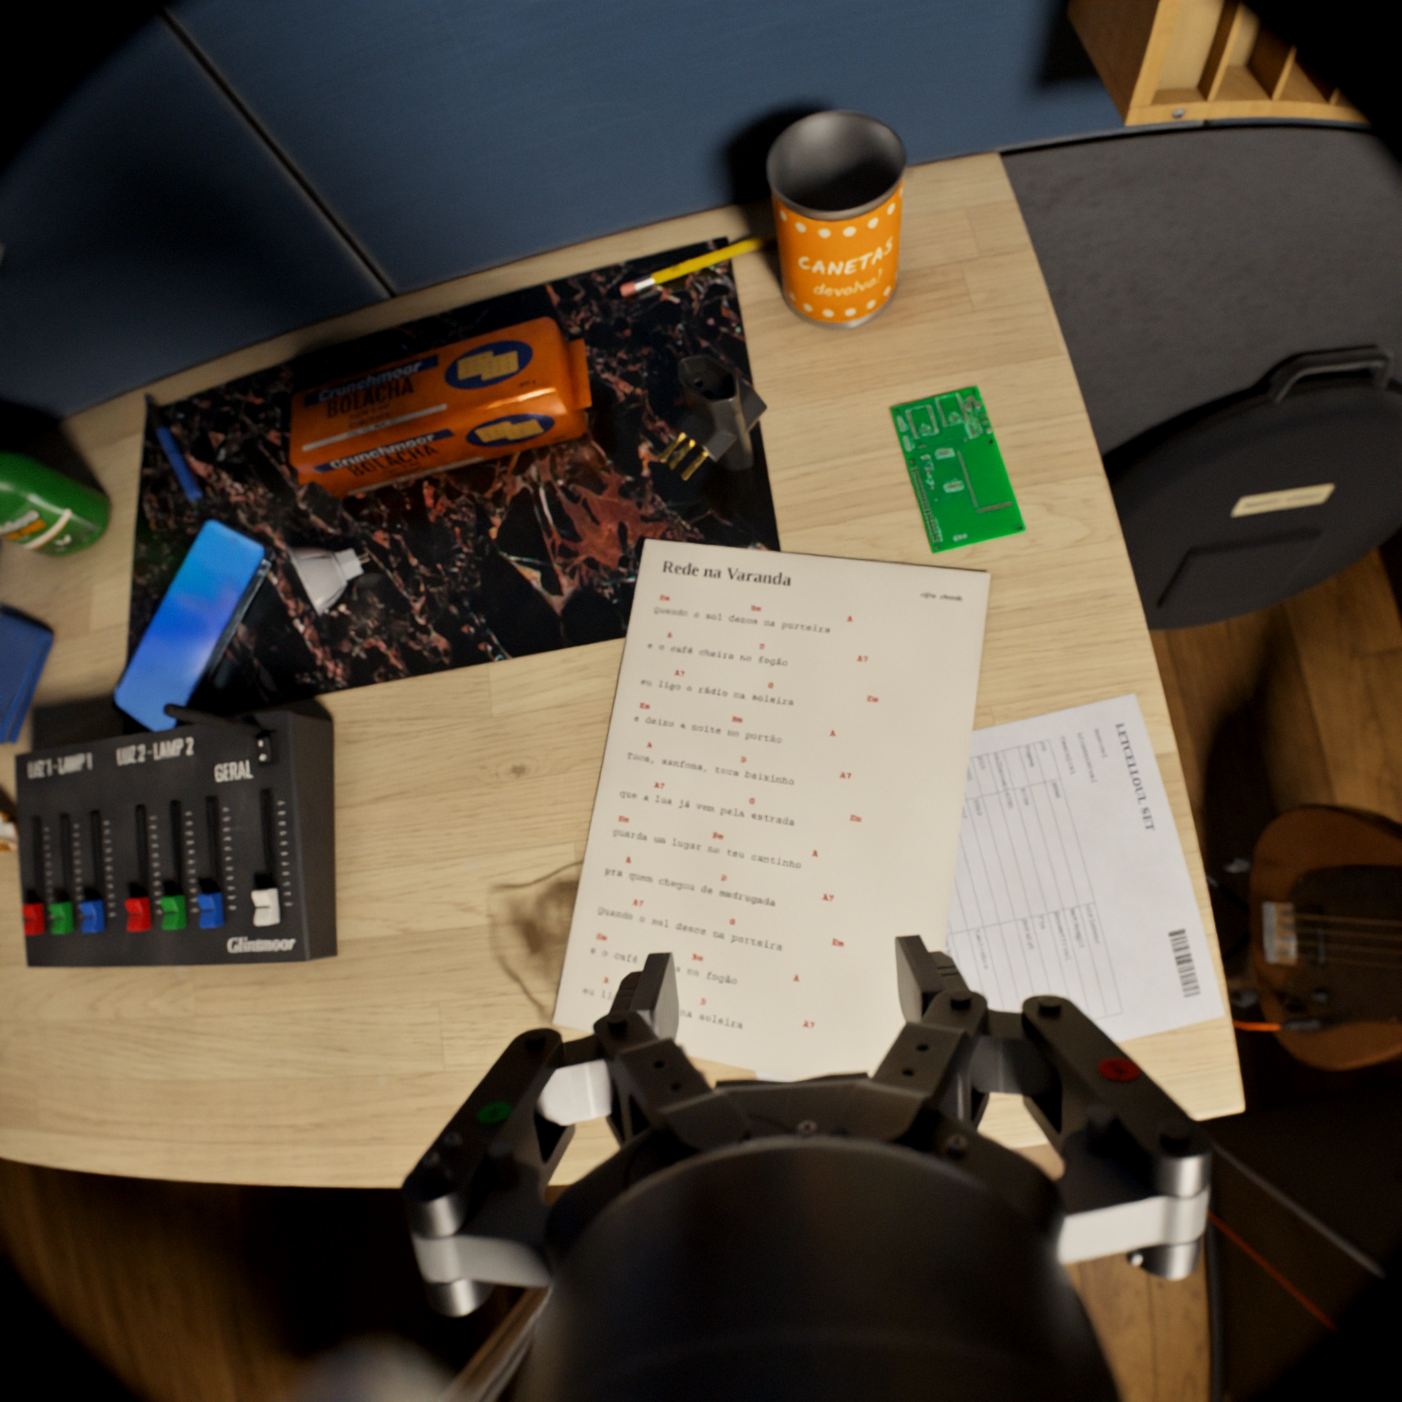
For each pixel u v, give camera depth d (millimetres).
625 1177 125
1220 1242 1055
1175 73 349
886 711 439
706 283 512
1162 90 360
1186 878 394
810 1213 79
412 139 438
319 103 401
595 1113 172
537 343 459
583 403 477
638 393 506
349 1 345
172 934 458
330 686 508
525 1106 151
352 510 531
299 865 446
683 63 416
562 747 472
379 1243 1329
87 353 552
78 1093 493
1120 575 430
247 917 449
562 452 508
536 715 479
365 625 512
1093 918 400
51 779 486
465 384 463
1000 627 437
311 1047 466
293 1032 470
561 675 481
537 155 466
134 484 581
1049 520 443
